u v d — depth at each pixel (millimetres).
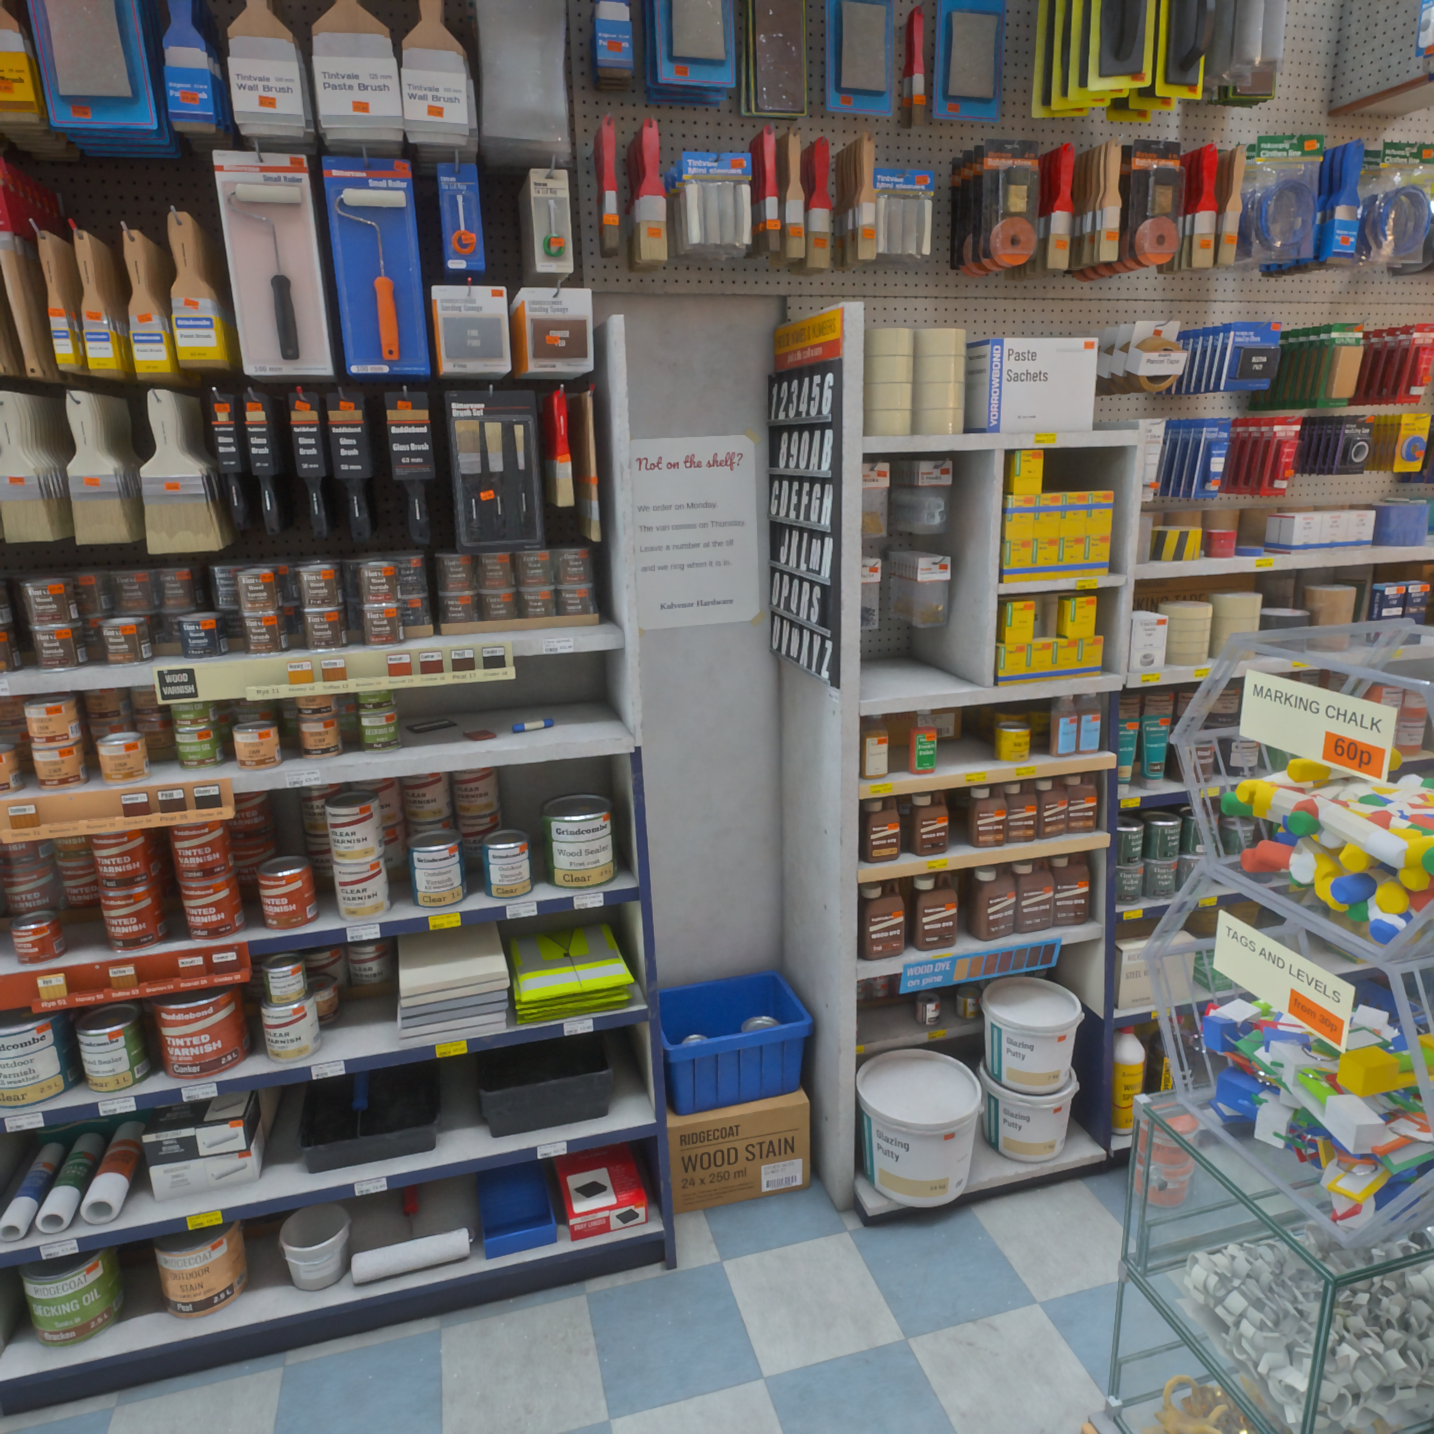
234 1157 1977
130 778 1774
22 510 1667
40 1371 1882
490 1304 2125
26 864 1942
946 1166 2239
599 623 2086
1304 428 2433
